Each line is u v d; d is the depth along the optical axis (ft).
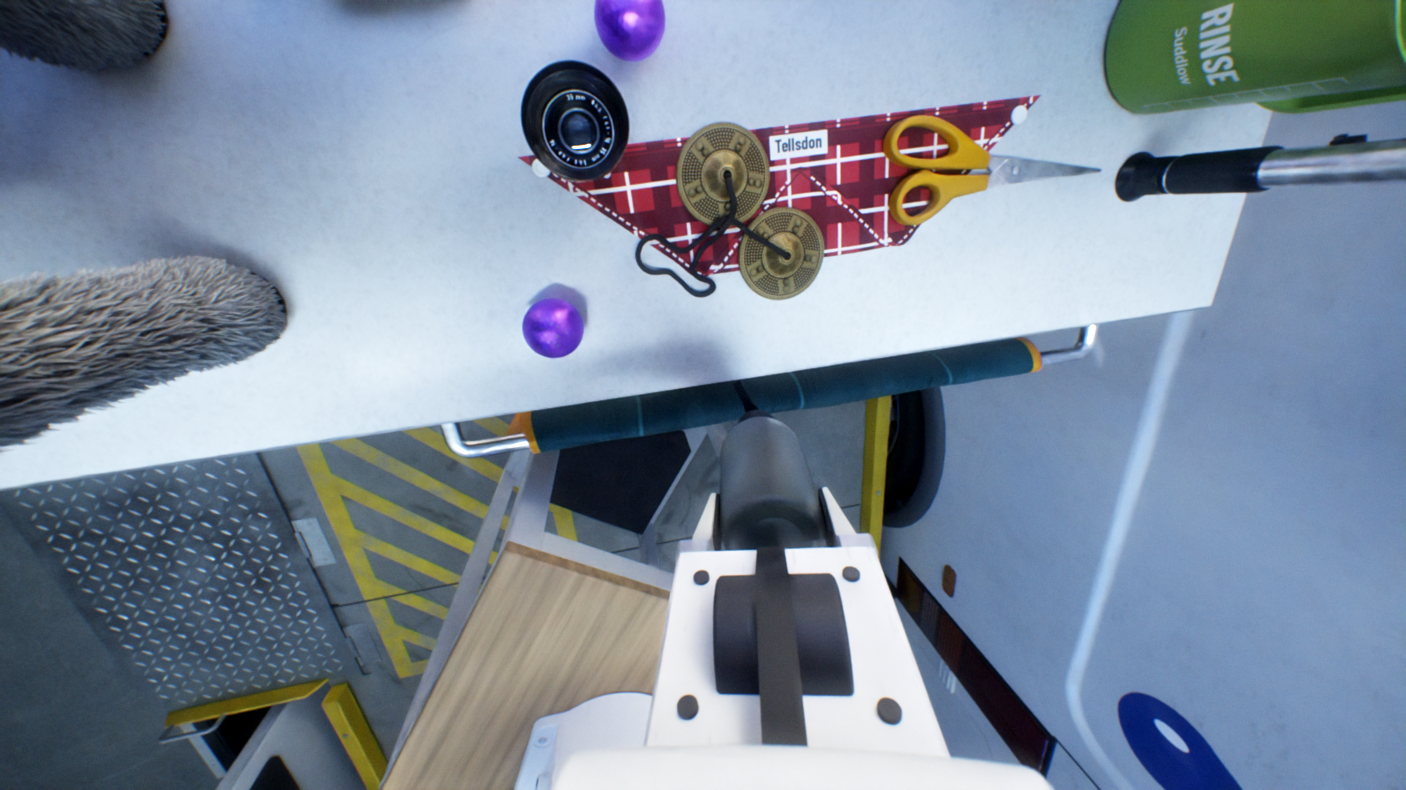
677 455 3.391
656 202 1.088
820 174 1.133
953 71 1.108
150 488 3.580
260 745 4.058
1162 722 2.503
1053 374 2.808
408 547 4.163
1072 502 2.805
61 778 4.336
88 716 4.169
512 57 0.948
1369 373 1.632
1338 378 1.705
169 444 1.081
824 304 1.252
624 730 1.498
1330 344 1.713
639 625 1.504
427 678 2.016
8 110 0.842
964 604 3.950
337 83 0.912
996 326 1.373
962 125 1.154
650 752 0.198
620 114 0.880
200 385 1.050
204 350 0.855
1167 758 2.505
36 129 0.858
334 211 0.983
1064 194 1.268
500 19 0.923
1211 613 2.208
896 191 1.153
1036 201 1.260
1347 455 1.711
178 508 3.669
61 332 0.647
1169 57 1.028
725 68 1.022
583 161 0.919
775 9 1.001
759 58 1.027
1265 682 2.044
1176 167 1.155
